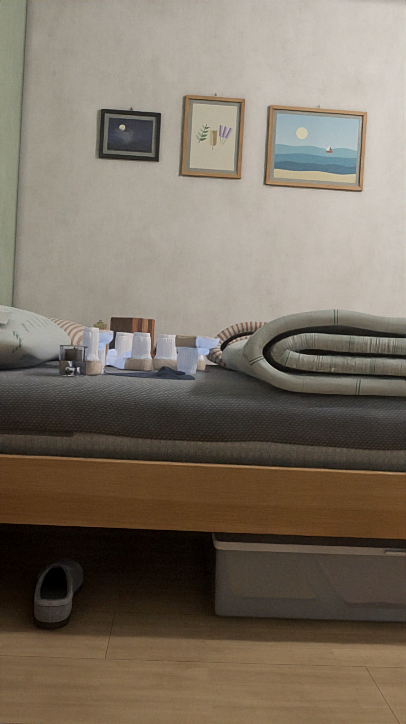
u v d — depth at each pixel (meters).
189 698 0.980
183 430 1.227
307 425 1.236
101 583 1.425
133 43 3.052
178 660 1.097
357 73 3.106
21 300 3.071
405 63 3.115
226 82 3.079
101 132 3.044
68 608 1.206
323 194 3.119
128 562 1.571
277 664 1.101
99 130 3.059
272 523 1.217
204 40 3.067
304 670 1.085
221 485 1.210
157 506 1.206
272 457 1.249
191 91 3.073
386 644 1.199
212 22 3.066
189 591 1.407
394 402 1.271
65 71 3.042
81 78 3.047
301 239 3.122
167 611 1.296
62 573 1.436
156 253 3.092
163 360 1.786
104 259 3.082
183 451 1.239
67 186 3.062
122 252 3.085
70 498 1.198
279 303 3.128
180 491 1.207
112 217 3.077
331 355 1.278
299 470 1.216
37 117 3.044
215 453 1.242
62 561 1.413
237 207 3.103
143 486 1.203
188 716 0.932
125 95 3.059
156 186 3.081
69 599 1.215
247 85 3.084
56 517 1.198
